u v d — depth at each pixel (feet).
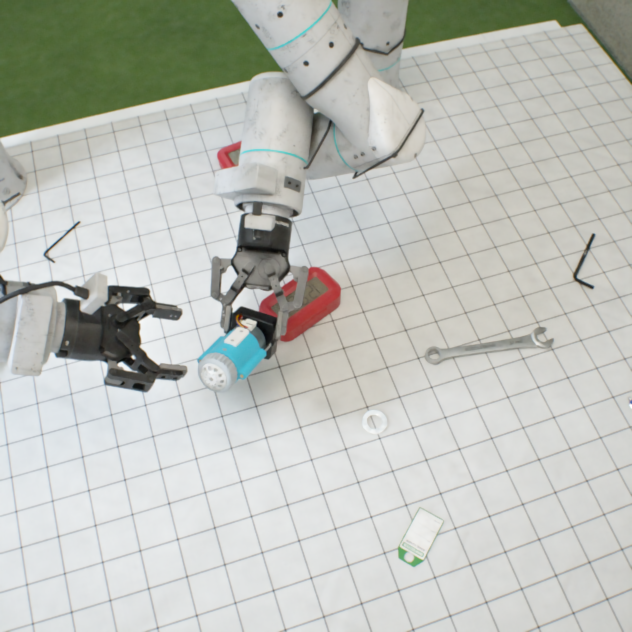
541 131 4.730
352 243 4.222
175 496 3.431
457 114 4.793
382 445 3.585
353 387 3.746
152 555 3.284
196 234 4.236
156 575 3.238
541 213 4.368
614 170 4.567
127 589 3.202
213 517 3.383
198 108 4.777
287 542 3.330
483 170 4.538
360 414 3.669
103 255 4.147
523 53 5.138
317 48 3.038
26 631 3.093
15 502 3.393
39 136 4.643
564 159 4.605
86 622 3.122
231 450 3.557
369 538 3.346
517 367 3.823
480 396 3.732
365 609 3.181
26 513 3.367
